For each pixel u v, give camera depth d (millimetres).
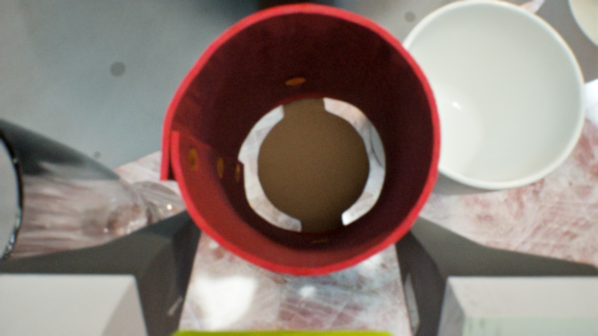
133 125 319
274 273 305
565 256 317
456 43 269
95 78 323
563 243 319
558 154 223
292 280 305
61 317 80
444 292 92
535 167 229
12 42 325
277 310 301
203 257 304
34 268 97
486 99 301
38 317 80
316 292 304
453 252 106
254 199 313
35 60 323
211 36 333
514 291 87
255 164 317
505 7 233
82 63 325
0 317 80
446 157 316
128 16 333
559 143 229
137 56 328
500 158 278
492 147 297
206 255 304
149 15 334
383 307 305
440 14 230
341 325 301
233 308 299
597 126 336
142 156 315
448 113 321
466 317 81
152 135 318
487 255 104
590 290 87
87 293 86
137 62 327
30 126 315
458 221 318
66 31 328
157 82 325
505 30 248
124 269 97
